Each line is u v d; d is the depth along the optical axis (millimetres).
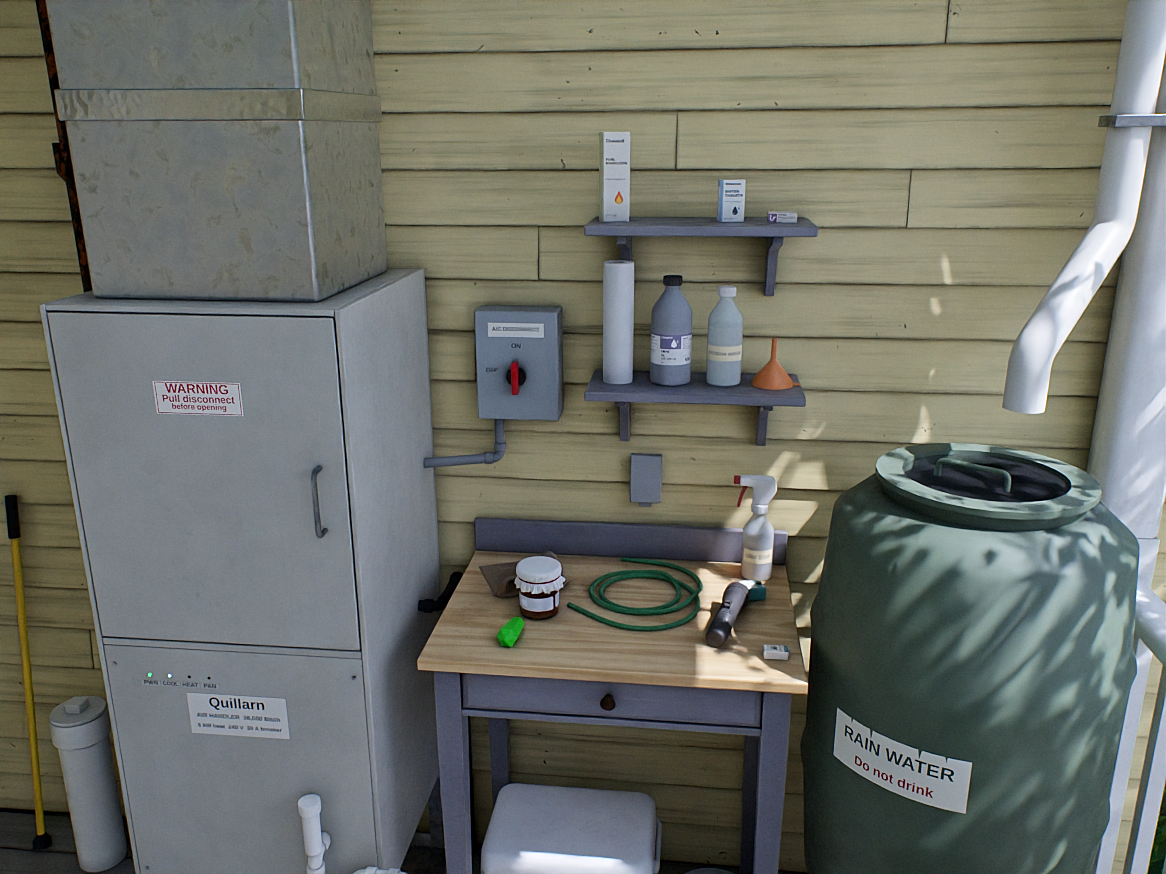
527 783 2540
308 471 1738
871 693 1708
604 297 2008
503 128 2051
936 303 2049
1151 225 1846
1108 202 1801
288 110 1607
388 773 1998
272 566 1806
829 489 2192
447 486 2314
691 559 2255
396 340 1953
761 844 1903
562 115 2030
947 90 1921
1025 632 1568
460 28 1998
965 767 1642
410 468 2079
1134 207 1796
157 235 1705
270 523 1779
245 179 1656
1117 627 1619
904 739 1682
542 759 2508
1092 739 1645
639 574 2169
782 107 1964
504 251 2126
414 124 2071
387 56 2038
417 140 2078
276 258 1691
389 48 2024
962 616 1587
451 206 2109
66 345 1722
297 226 1669
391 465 1947
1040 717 1592
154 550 1826
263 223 1675
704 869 2261
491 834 2149
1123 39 1739
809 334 2094
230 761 1955
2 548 2522
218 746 1947
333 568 1791
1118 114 1760
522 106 2026
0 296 2305
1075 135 1920
